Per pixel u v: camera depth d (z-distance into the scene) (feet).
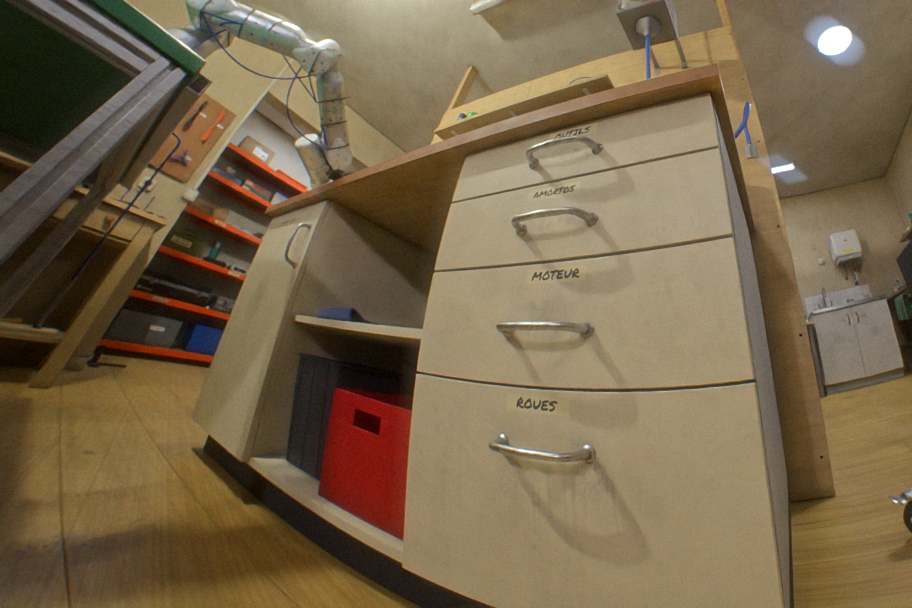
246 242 6.078
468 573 0.713
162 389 1.876
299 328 1.782
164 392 1.824
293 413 1.389
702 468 0.915
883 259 12.545
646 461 0.957
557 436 1.048
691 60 5.534
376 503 0.967
